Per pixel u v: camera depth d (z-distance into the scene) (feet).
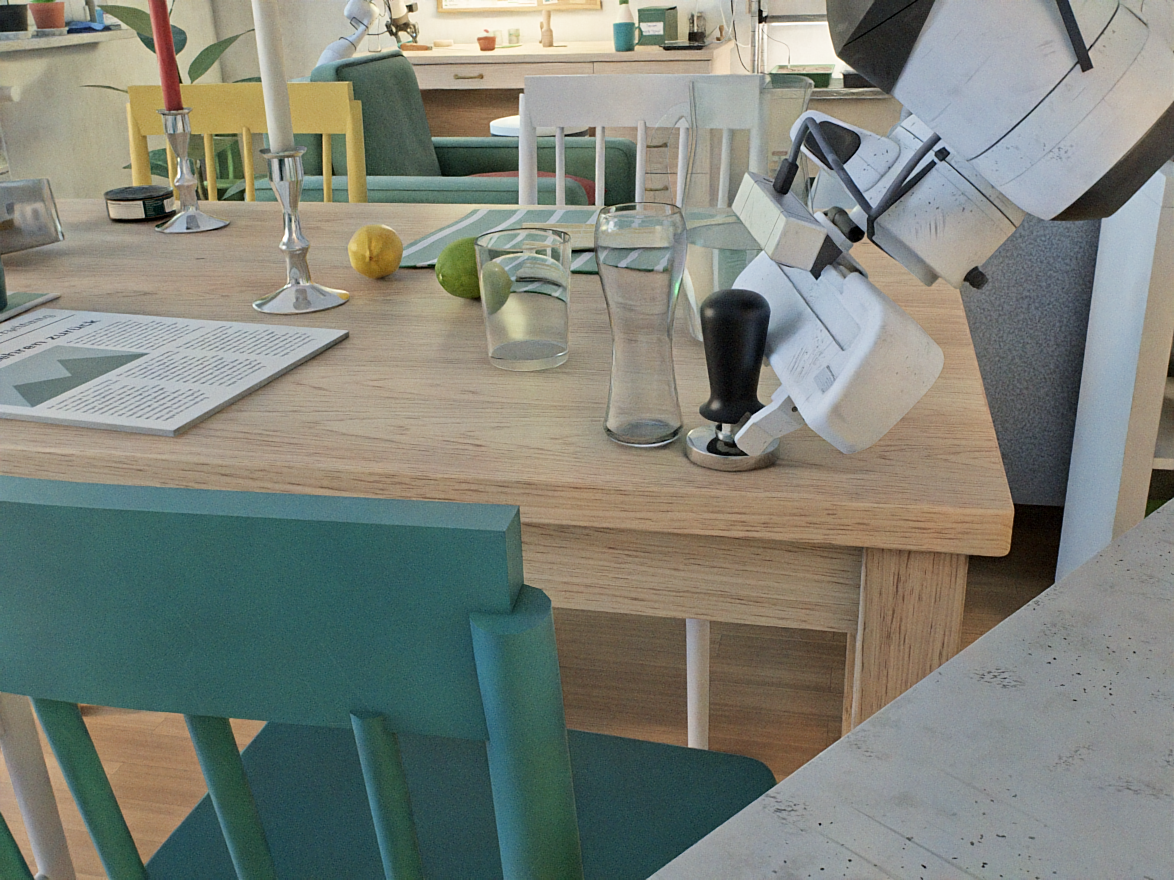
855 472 2.295
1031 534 7.399
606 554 2.483
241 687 1.284
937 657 2.330
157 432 2.591
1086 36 1.707
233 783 1.402
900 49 1.769
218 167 16.617
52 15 12.880
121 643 1.292
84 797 1.493
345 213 4.932
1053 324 6.318
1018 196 1.865
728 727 5.628
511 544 1.179
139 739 5.678
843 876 1.196
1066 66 1.708
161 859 2.742
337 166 9.125
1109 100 1.713
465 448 2.469
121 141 14.795
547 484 2.305
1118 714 1.436
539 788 1.257
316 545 1.198
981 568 7.009
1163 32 1.883
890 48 1.776
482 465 2.382
